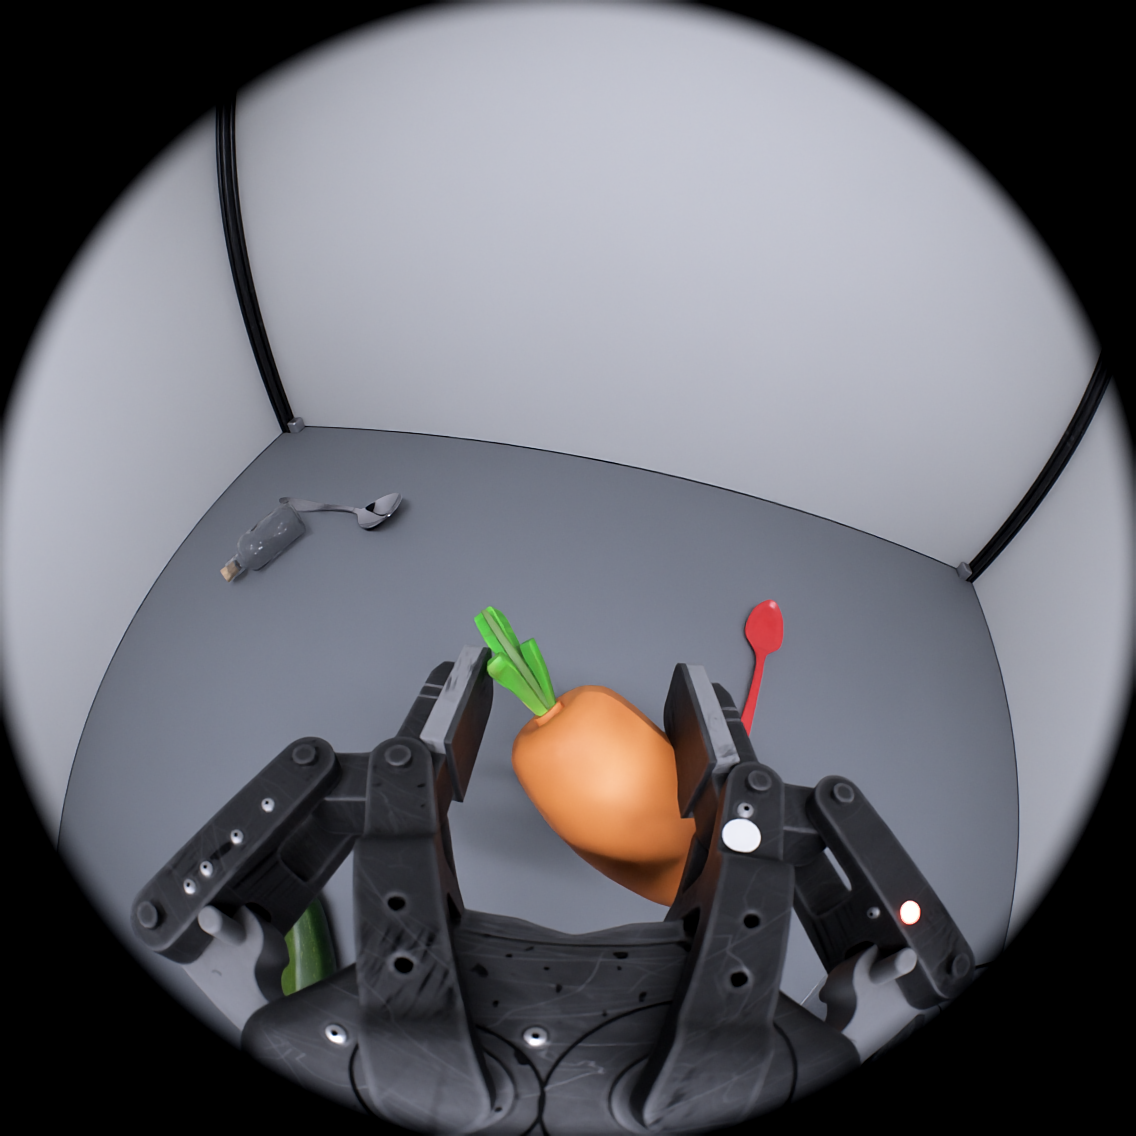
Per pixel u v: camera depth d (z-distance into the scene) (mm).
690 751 78
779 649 282
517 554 330
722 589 317
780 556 345
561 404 374
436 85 112
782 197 159
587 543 341
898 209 116
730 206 182
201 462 324
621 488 390
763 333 261
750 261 215
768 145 125
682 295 257
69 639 144
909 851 159
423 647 271
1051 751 122
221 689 225
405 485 381
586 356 326
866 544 367
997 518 272
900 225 126
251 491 376
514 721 242
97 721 160
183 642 243
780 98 82
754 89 84
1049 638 173
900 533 360
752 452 357
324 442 437
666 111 125
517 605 299
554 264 260
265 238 229
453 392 388
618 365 326
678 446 379
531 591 307
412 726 74
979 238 82
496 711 246
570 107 135
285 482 386
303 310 315
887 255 155
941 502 303
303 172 169
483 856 185
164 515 282
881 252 156
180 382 250
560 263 258
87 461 151
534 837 195
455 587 306
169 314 190
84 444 141
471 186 205
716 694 91
